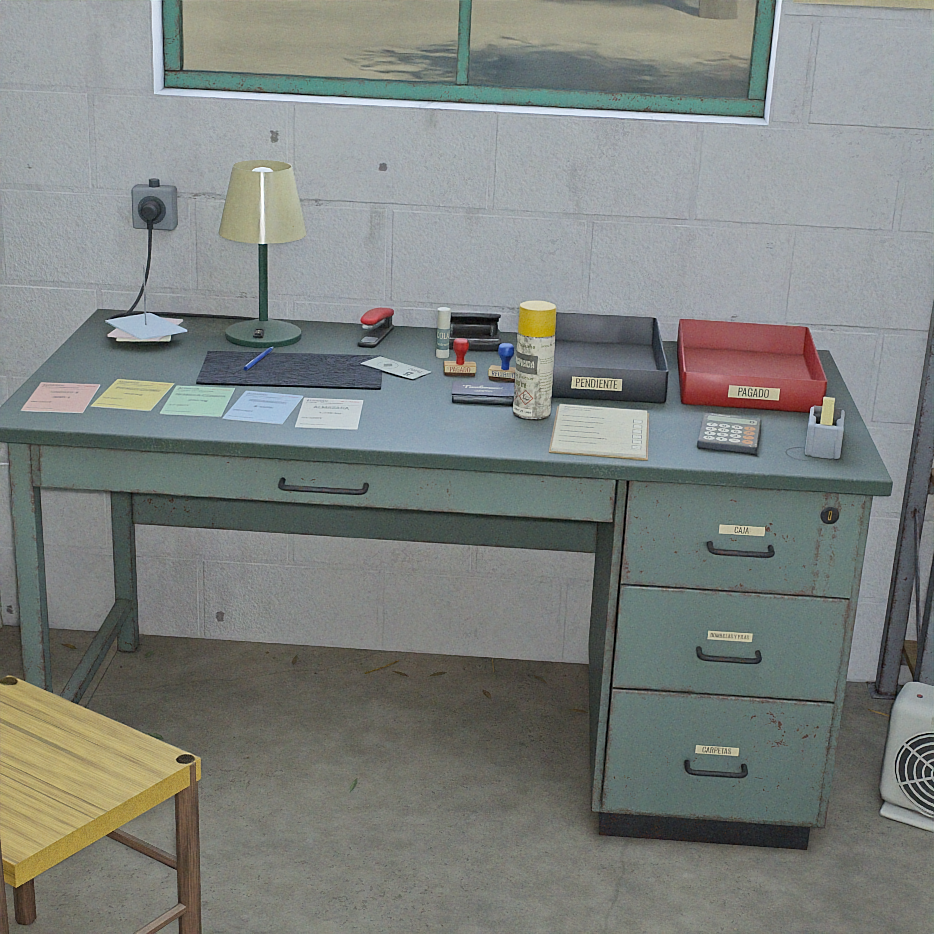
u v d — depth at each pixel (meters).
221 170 3.230
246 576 3.559
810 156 3.142
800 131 3.126
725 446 2.699
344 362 3.055
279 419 2.761
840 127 3.120
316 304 3.319
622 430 2.757
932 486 3.335
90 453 2.709
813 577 2.703
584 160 3.175
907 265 3.208
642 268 3.246
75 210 3.281
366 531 3.427
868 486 2.614
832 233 3.196
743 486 2.629
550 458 2.644
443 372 3.035
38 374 2.935
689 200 3.190
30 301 3.358
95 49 3.159
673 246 3.225
